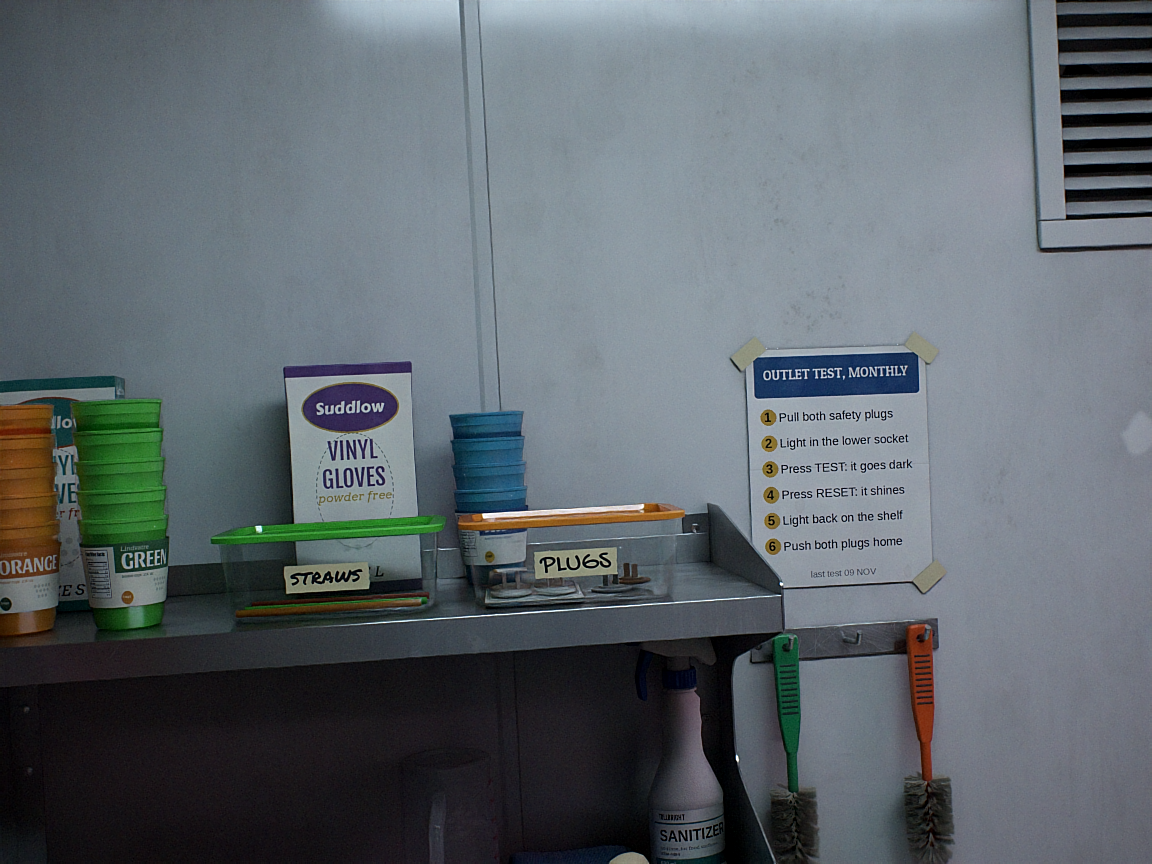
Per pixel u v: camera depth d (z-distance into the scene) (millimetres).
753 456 1363
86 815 1297
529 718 1343
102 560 1067
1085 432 1404
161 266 1300
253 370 1311
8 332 1285
